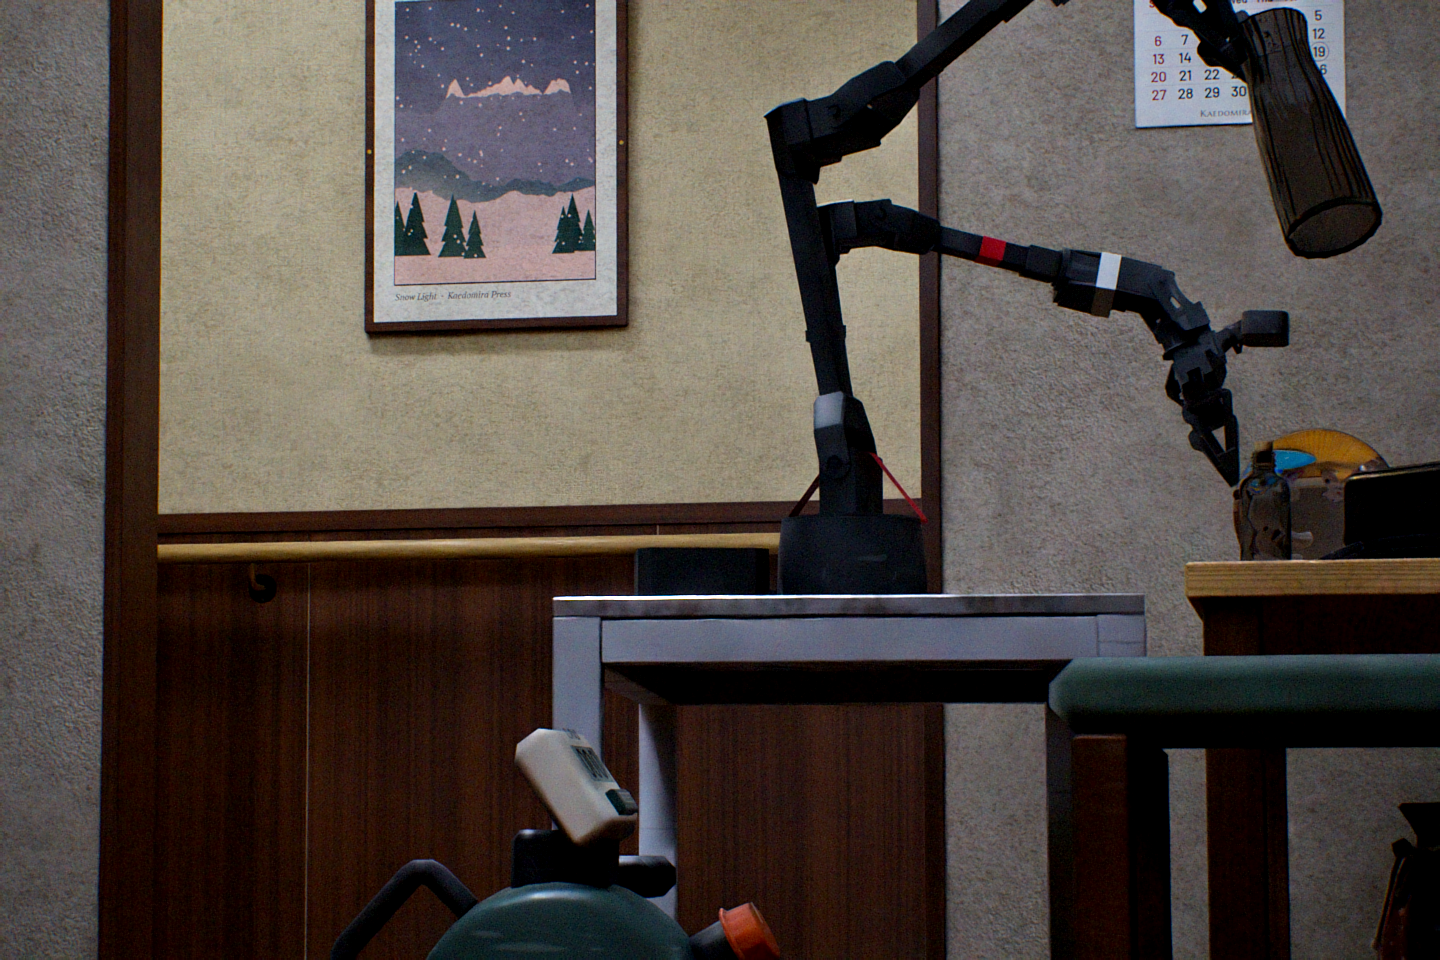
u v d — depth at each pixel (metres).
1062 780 3.696
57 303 4.558
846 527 2.960
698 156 5.788
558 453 5.783
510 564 5.776
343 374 5.859
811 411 5.716
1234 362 4.287
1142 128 4.333
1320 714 1.813
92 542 4.519
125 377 4.527
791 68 5.774
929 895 4.281
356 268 5.872
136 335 4.572
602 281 5.777
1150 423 4.297
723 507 5.719
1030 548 4.309
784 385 5.727
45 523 4.533
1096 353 4.317
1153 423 4.297
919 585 2.989
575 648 2.783
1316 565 2.616
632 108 5.815
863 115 3.048
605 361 5.783
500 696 5.758
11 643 4.526
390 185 5.855
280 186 5.909
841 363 3.038
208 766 5.833
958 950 4.279
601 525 5.753
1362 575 2.609
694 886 5.673
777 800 5.663
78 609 4.514
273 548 5.771
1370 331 4.262
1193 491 4.281
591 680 2.780
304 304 5.882
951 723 4.306
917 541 2.992
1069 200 4.340
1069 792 3.695
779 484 5.714
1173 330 3.546
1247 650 2.631
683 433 5.749
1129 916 1.816
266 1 5.943
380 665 5.798
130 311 4.551
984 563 4.317
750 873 5.659
